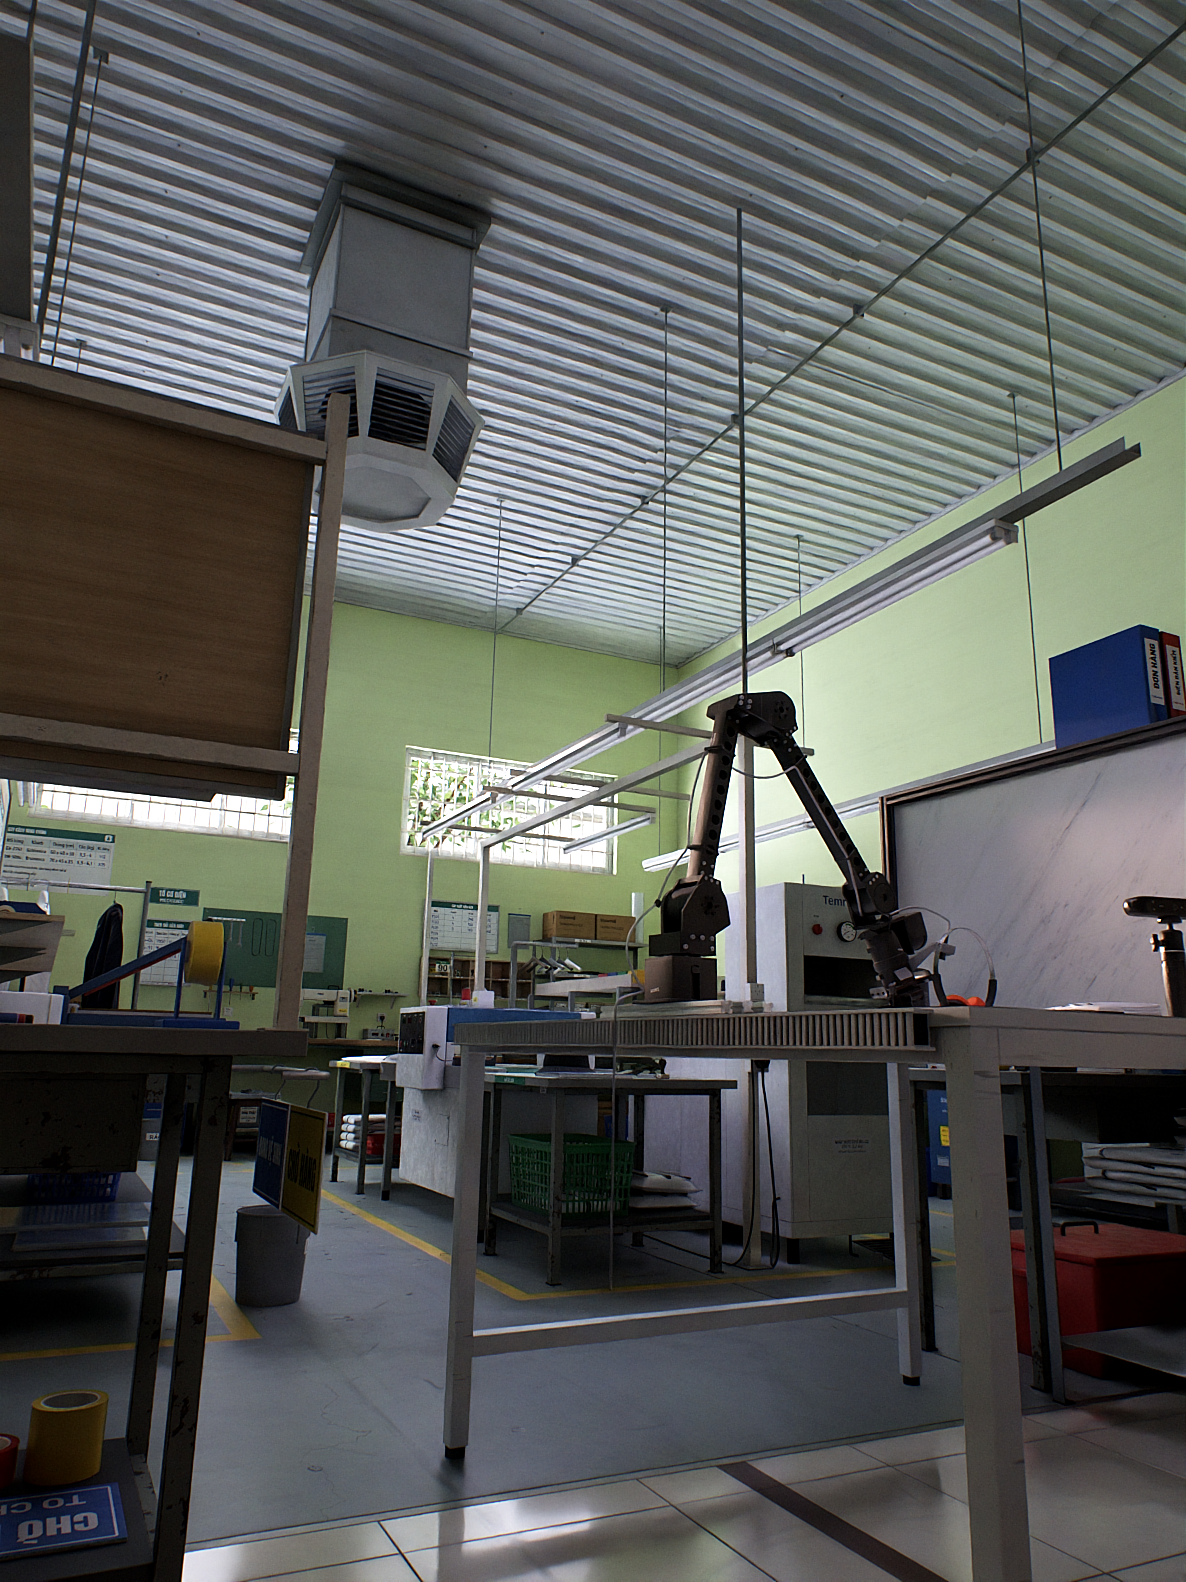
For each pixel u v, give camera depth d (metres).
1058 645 7.098
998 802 2.770
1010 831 2.725
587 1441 2.269
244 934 9.096
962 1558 1.773
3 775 1.462
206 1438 2.235
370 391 4.893
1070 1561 1.771
